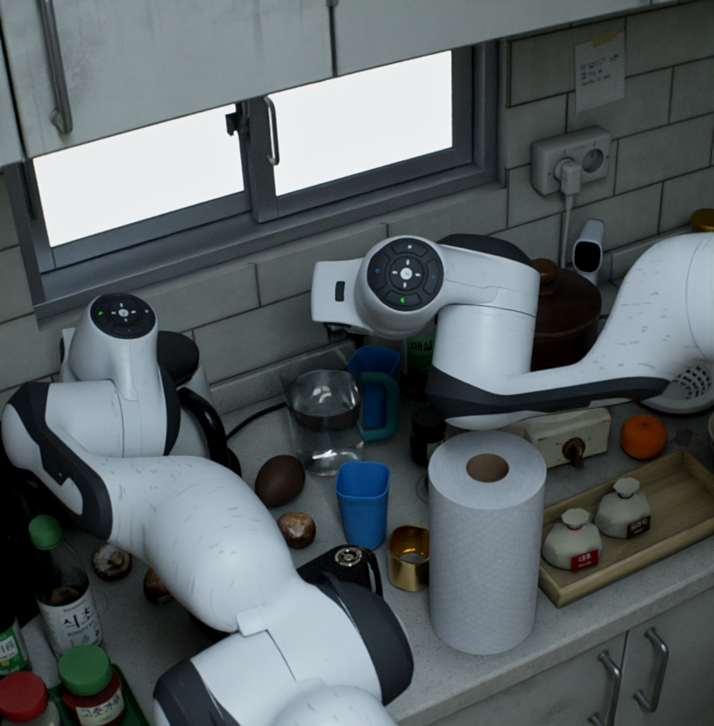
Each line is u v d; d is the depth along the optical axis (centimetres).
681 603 150.4
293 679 92.8
